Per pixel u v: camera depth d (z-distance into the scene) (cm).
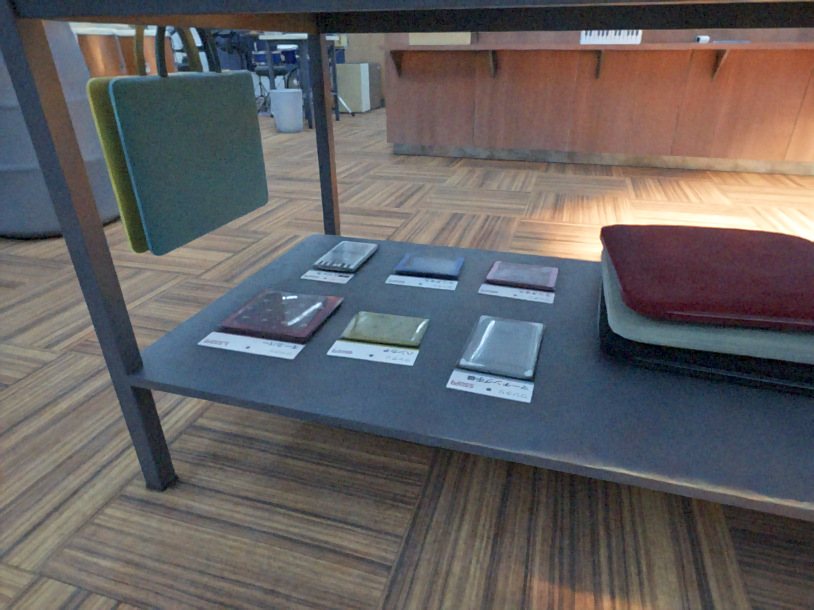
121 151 78.8
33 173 176.5
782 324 62.2
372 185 260.2
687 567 68.5
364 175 280.8
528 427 60.6
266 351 75.6
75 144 58.7
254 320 82.4
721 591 65.4
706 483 52.7
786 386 64.9
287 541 72.3
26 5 50.3
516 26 98.9
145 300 141.8
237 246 180.4
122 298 67.9
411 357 74.1
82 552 70.8
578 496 79.4
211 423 95.1
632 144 291.9
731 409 63.5
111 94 72.1
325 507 77.6
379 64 577.8
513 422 61.4
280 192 248.1
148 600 64.6
